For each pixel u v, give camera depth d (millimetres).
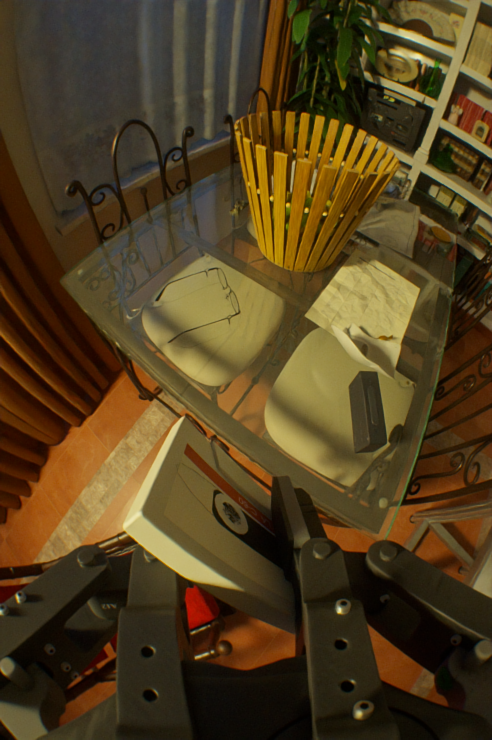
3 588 215
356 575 57
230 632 692
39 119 452
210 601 556
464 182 1298
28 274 560
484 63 700
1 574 238
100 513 851
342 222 491
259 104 1125
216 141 1099
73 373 874
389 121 1240
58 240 718
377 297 631
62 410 877
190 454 87
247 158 429
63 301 741
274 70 958
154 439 1071
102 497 889
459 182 1262
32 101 377
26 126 397
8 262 475
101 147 666
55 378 784
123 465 984
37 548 668
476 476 400
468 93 1033
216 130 1084
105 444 1012
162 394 1186
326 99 1088
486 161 1158
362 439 402
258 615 54
